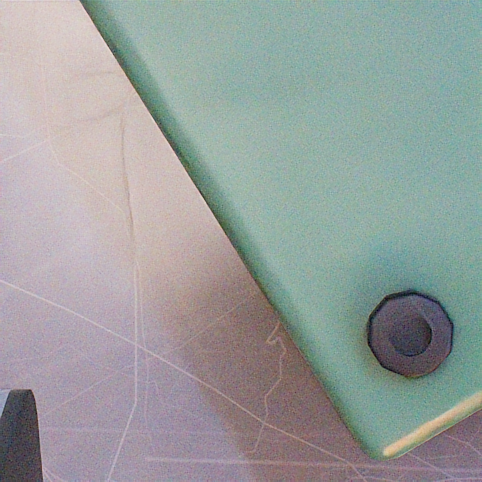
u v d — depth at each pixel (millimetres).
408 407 196
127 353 232
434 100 195
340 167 197
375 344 193
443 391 195
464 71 194
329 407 227
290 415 228
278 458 229
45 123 234
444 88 195
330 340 197
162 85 200
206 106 200
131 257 232
